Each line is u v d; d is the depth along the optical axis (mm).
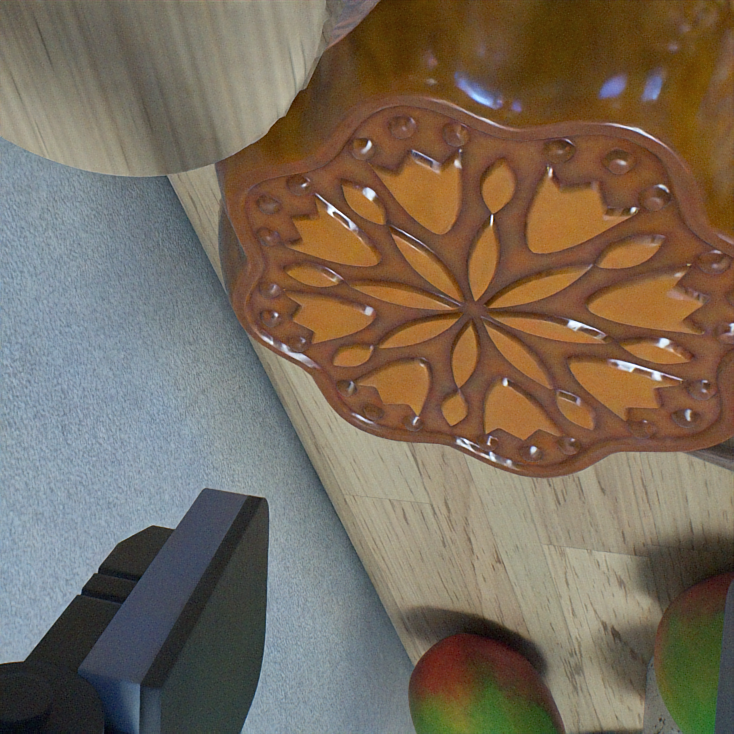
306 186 254
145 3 123
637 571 403
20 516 283
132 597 79
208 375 386
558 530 406
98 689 69
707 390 245
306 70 121
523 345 262
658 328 238
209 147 136
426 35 224
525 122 215
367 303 276
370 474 433
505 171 225
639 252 225
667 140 204
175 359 365
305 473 458
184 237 378
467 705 443
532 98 217
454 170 231
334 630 472
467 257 250
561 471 289
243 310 298
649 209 216
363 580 509
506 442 293
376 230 256
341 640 478
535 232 233
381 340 284
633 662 451
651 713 407
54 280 306
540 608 451
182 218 378
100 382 323
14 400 285
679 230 219
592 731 511
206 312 389
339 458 434
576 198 222
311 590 453
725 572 371
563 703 503
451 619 491
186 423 368
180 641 73
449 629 499
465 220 242
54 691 65
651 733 400
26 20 134
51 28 133
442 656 466
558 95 213
